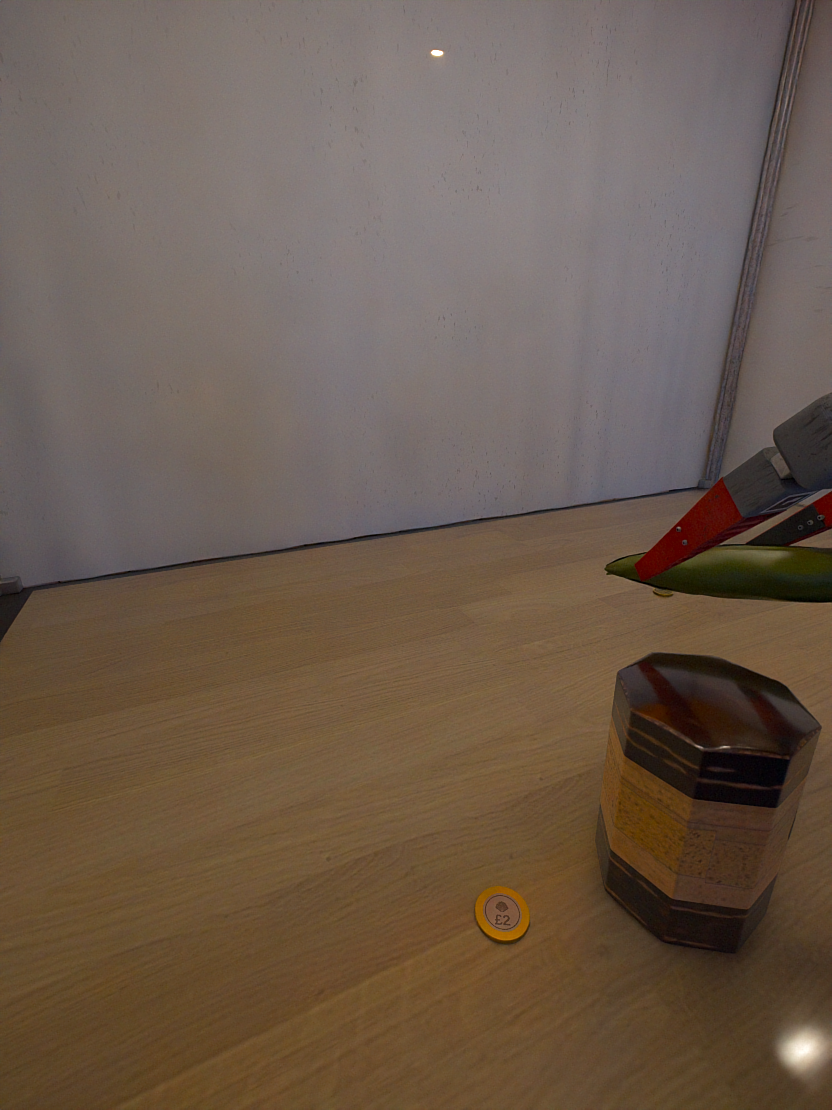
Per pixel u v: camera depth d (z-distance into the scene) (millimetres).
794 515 316
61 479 681
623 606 612
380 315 780
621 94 829
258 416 756
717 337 1065
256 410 753
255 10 619
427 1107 205
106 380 670
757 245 1002
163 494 740
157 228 644
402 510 903
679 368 1055
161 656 525
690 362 1064
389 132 711
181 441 728
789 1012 233
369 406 821
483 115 753
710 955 254
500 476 960
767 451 212
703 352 1066
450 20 699
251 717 431
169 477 736
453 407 877
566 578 694
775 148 950
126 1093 211
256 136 656
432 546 827
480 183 780
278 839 320
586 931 265
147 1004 240
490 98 750
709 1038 224
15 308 611
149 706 448
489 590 662
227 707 444
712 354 1075
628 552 784
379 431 838
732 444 1132
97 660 521
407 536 878
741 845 230
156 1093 211
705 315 1039
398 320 795
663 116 867
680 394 1080
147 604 643
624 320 963
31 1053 225
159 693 466
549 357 923
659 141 878
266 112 653
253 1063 219
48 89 569
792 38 904
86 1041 228
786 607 603
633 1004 236
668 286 976
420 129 727
